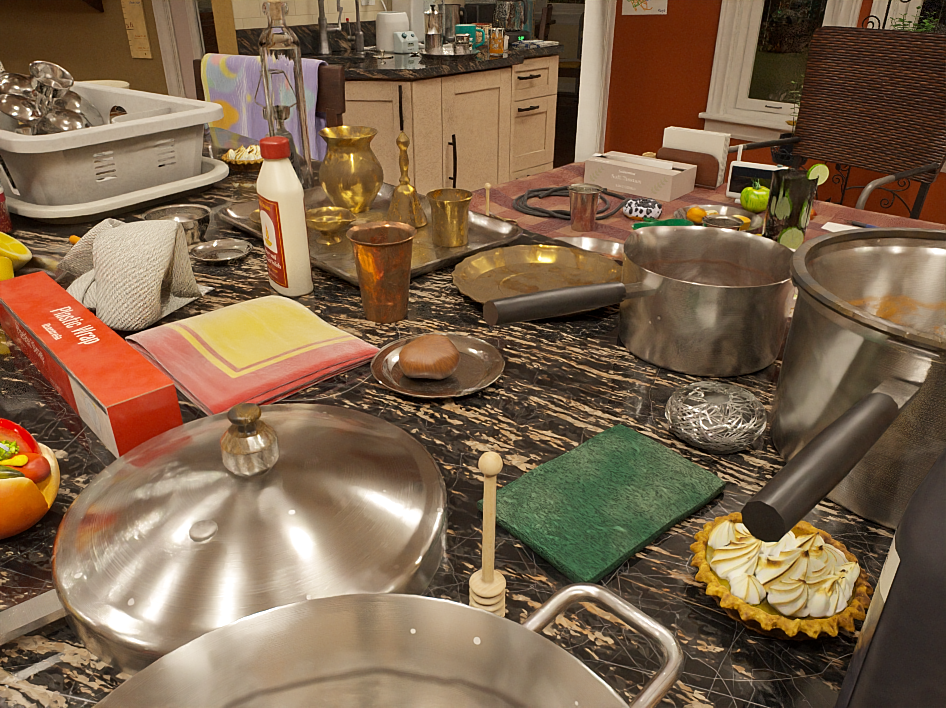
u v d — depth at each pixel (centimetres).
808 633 39.6
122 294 72.1
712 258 77.0
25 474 47.0
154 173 113.9
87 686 38.6
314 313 78.9
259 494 44.8
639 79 419.0
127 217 107.7
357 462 48.5
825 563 43.2
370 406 62.6
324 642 33.4
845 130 257.1
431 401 63.4
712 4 377.0
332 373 66.6
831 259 58.4
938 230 58.9
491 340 73.5
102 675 39.2
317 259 87.4
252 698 32.3
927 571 27.7
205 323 72.1
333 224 94.6
